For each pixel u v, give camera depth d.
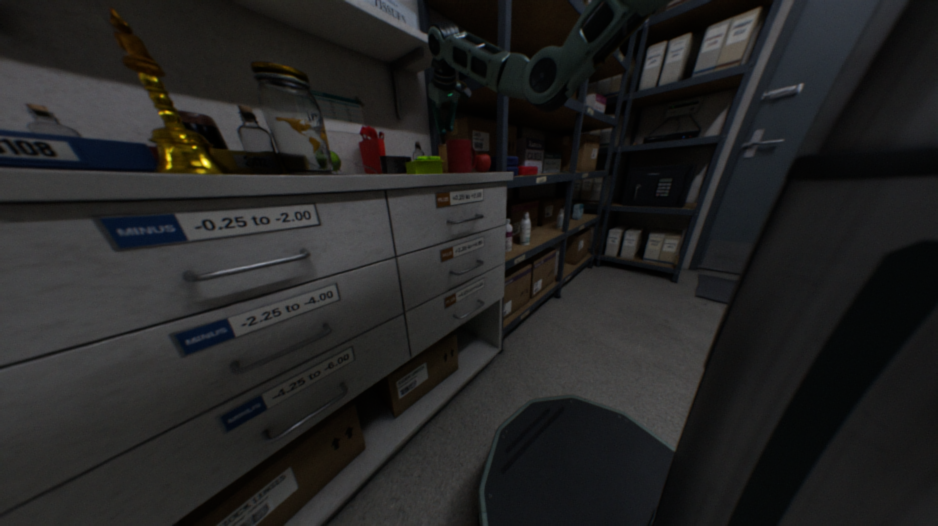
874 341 0.174
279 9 0.675
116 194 0.298
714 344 0.261
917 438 0.175
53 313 0.299
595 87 2.031
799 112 1.741
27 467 0.317
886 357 0.173
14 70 0.515
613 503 0.512
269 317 0.430
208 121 0.595
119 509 0.372
